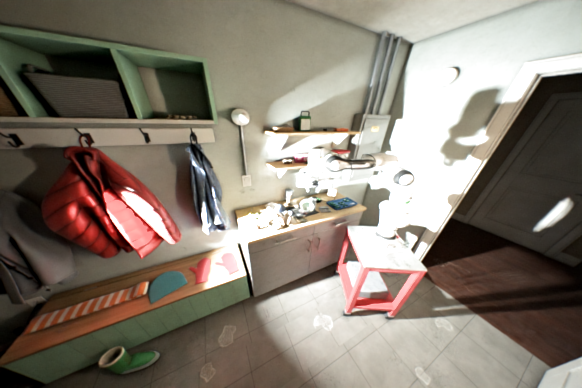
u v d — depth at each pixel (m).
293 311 1.409
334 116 1.415
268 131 1.158
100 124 0.834
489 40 1.043
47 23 0.646
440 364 1.123
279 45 1.010
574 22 0.808
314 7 0.978
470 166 1.225
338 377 1.054
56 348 0.885
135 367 1.036
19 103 0.575
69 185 0.763
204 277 1.231
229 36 0.893
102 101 0.638
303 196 1.694
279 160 1.378
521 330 1.322
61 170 0.848
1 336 1.078
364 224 2.282
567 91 1.761
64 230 0.820
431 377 1.065
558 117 1.834
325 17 1.048
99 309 1.015
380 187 1.945
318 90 1.248
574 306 1.509
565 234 1.938
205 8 0.808
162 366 1.080
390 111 1.670
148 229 1.088
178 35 0.811
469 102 1.173
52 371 0.938
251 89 1.053
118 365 0.979
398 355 1.161
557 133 1.859
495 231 2.437
